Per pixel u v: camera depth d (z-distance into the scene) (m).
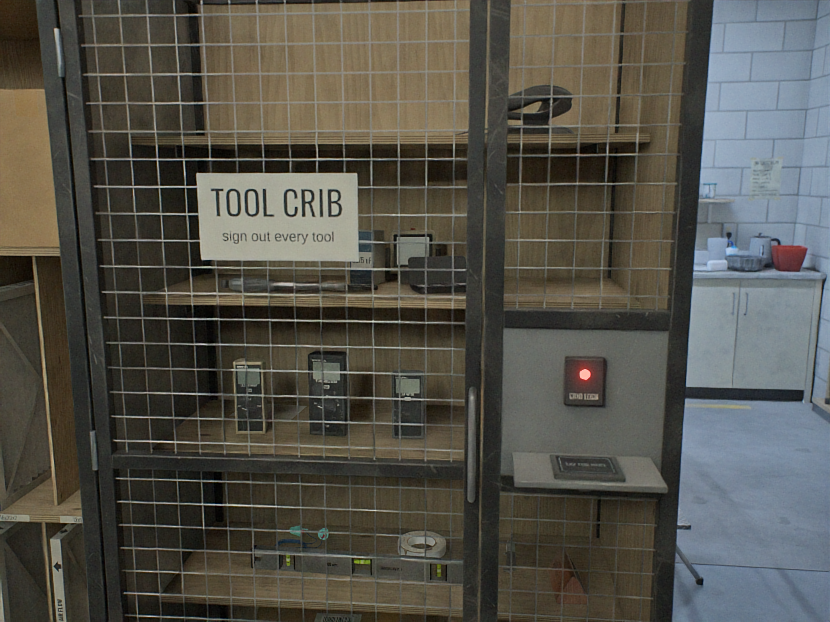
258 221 1.433
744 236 5.761
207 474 2.245
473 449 1.413
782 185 5.670
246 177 1.419
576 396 1.411
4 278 1.916
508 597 1.908
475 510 1.489
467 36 2.006
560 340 1.415
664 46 1.510
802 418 5.044
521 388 1.439
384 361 2.189
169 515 1.978
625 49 1.930
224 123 2.108
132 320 1.749
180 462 1.530
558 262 2.090
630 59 1.860
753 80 5.558
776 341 5.310
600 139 1.624
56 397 1.836
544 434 1.451
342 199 1.410
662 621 1.491
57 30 1.387
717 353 5.363
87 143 1.432
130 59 1.726
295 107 2.082
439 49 2.018
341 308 2.173
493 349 1.424
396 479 2.252
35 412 1.966
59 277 1.840
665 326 1.386
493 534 1.492
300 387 2.228
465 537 1.501
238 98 2.092
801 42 5.484
